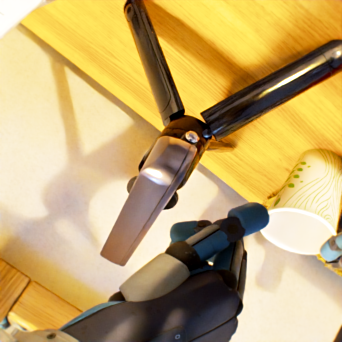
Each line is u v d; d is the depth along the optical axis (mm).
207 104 555
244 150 589
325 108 490
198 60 510
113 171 589
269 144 564
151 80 449
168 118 433
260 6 429
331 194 489
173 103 430
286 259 692
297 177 507
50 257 508
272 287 659
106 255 430
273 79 418
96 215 556
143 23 459
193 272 239
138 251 568
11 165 521
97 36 539
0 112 535
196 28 478
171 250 241
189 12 466
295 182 501
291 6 416
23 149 535
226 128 427
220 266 245
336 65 422
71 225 535
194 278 234
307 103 495
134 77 567
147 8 482
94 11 511
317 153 530
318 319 686
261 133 556
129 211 351
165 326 218
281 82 419
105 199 570
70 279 511
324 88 471
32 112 558
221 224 249
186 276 234
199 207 640
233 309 239
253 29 452
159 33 501
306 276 703
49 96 578
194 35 486
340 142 517
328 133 514
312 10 411
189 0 455
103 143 596
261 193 639
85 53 567
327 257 390
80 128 586
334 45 416
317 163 516
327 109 490
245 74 499
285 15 426
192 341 229
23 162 530
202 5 453
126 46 534
